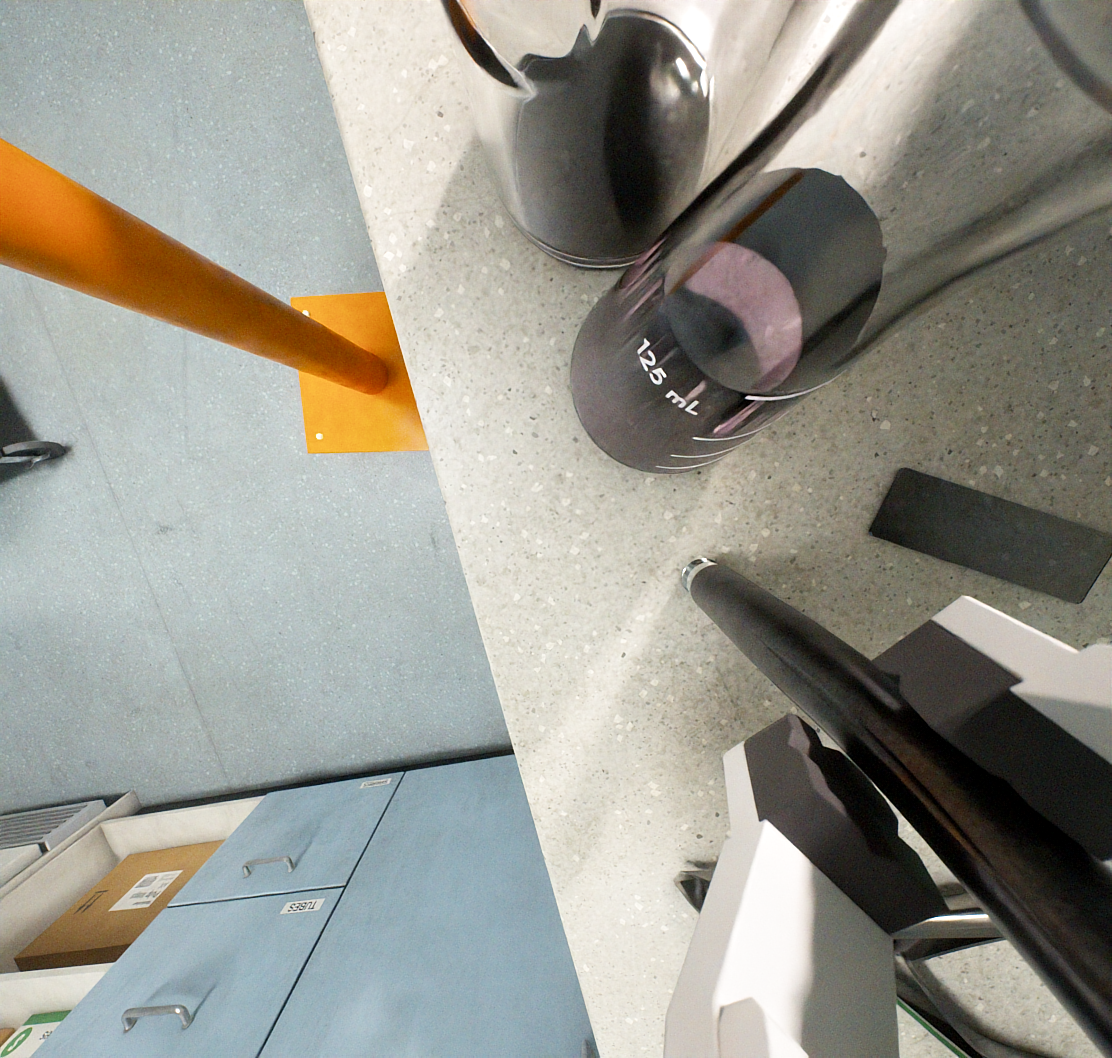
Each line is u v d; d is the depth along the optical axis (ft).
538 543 0.438
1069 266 0.352
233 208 3.240
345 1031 1.846
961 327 0.367
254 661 3.936
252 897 2.685
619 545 0.430
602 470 0.419
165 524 3.776
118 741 4.260
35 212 1.108
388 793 3.321
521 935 2.053
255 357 3.428
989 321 0.364
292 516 3.641
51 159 3.311
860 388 0.383
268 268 3.293
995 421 0.377
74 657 4.131
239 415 3.528
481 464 0.430
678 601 0.435
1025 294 0.358
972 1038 0.458
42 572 3.994
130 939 3.053
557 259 0.389
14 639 4.164
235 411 3.525
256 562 3.753
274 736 4.062
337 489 3.557
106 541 3.866
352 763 4.028
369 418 3.379
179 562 3.830
